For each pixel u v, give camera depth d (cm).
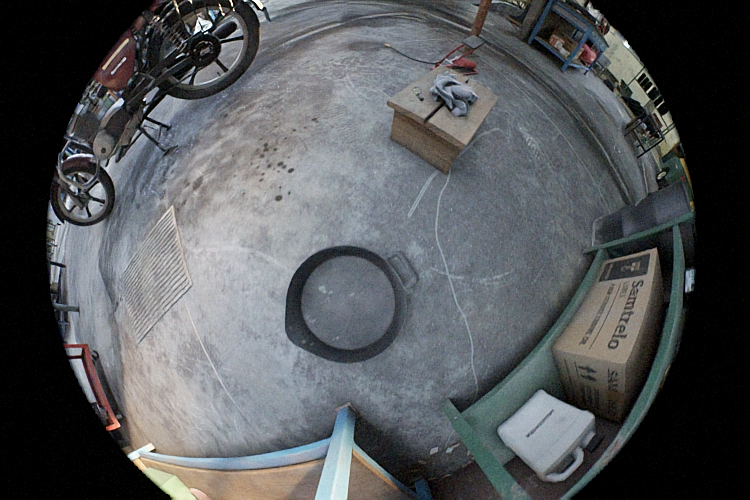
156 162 66.8
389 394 48.5
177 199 61.4
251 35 52.9
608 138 82.6
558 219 61.4
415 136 57.1
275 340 51.5
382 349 45.6
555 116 77.7
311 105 70.8
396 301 53.5
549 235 59.8
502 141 68.6
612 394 15.0
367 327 52.8
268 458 28.6
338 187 62.0
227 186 62.3
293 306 49.8
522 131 71.1
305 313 53.3
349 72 76.6
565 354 33.5
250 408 45.3
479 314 53.8
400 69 77.9
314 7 115.0
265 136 67.1
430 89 44.5
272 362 49.8
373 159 64.5
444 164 59.4
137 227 58.4
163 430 34.3
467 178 63.7
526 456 19.2
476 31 68.0
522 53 100.4
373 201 61.1
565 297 54.4
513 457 30.3
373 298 54.6
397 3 117.9
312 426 45.1
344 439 31.5
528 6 70.2
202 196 61.5
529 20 82.1
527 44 112.4
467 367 50.1
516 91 79.7
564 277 56.2
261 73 79.1
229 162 64.7
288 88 74.2
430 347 51.8
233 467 25.6
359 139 66.4
